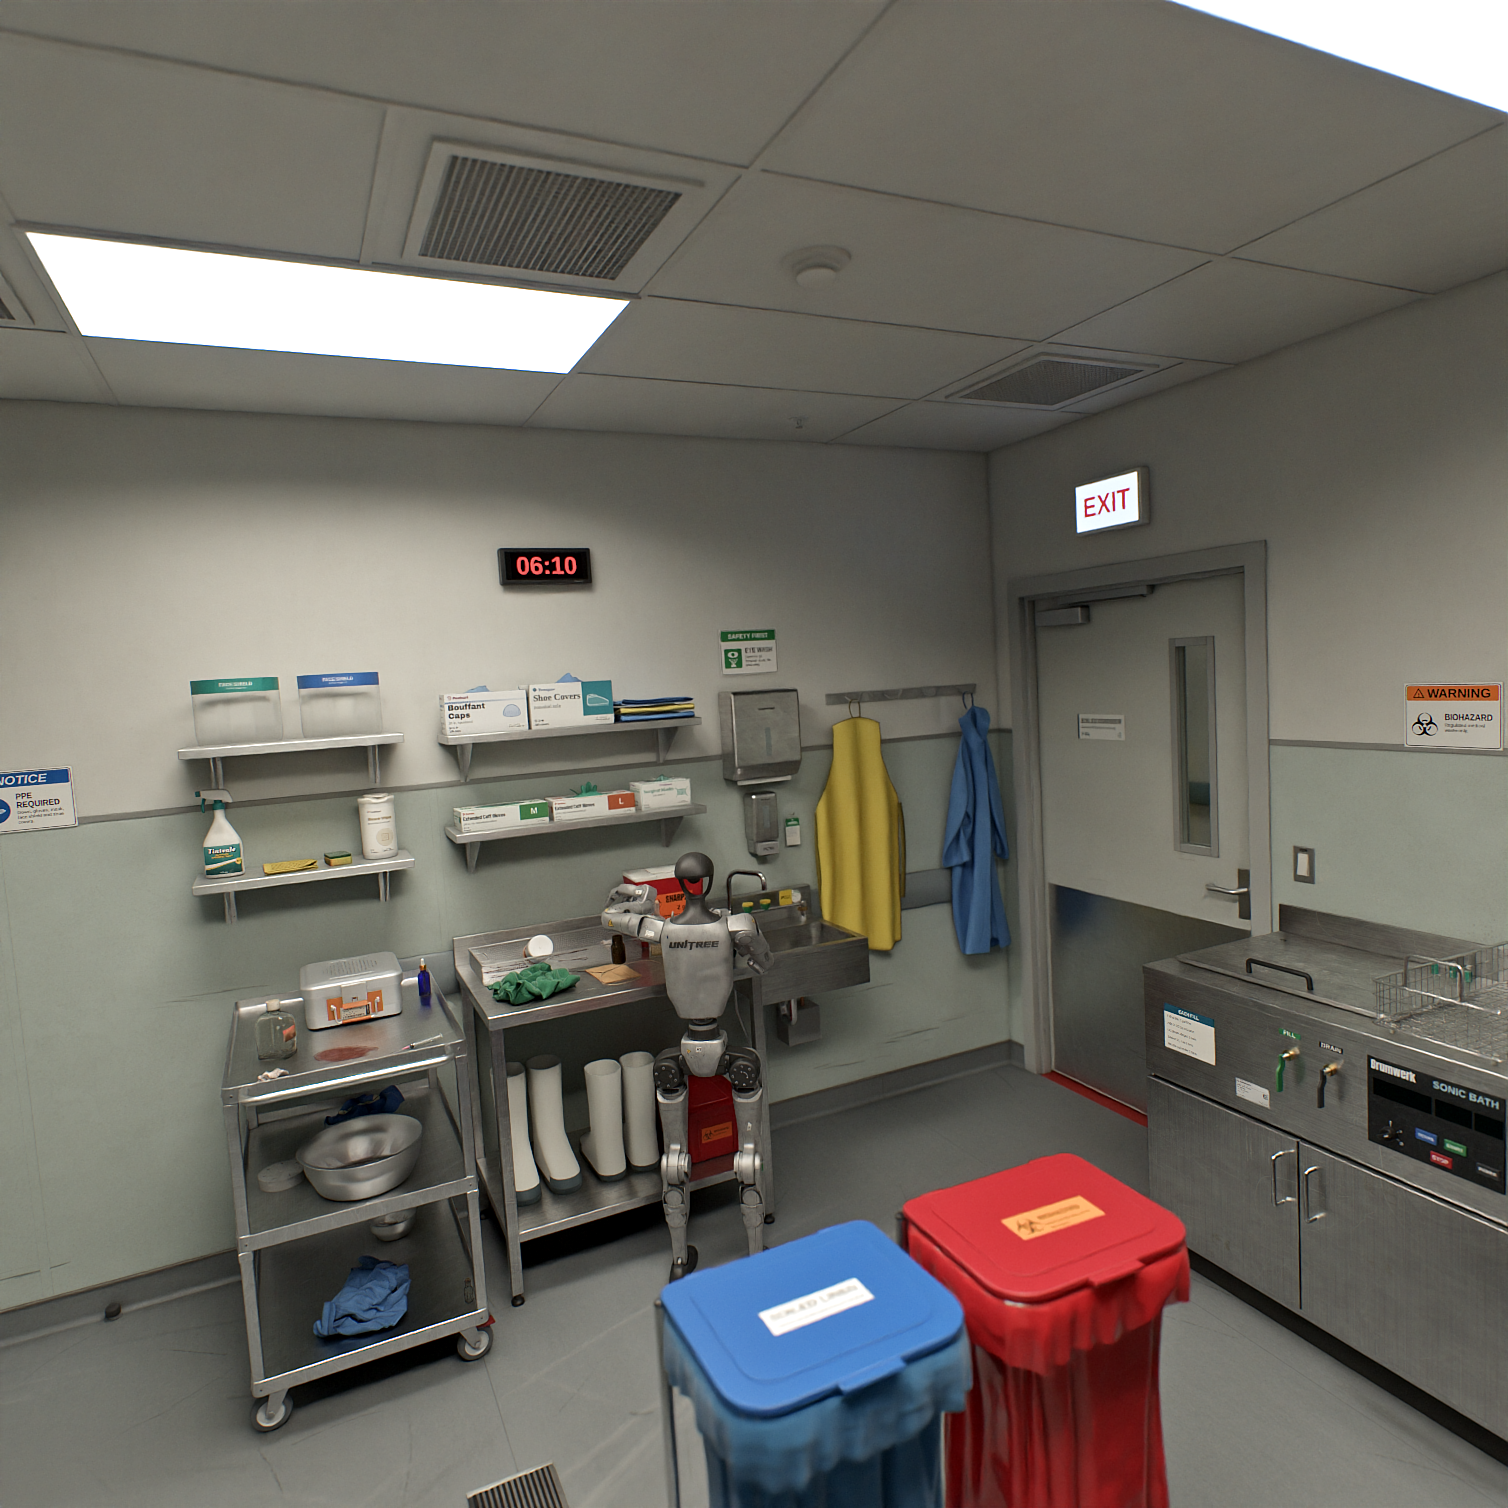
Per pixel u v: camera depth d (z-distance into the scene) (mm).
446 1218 3189
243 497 3077
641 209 1883
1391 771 2846
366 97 1486
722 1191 3523
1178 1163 2853
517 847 3495
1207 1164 2759
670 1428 1581
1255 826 3252
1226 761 3420
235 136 1572
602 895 3639
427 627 3331
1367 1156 2336
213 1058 3110
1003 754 4384
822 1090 4081
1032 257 2232
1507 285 2481
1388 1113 2277
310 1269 2949
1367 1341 2373
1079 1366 1605
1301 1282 2522
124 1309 3026
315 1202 2605
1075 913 4151
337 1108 3191
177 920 3050
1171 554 3476
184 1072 3076
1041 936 4313
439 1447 2408
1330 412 2918
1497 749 2587
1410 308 2693
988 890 4204
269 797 3146
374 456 3235
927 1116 4013
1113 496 3633
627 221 1927
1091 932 4076
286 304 2238
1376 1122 2305
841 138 1683
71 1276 2971
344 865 3077
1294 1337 2617
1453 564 2650
